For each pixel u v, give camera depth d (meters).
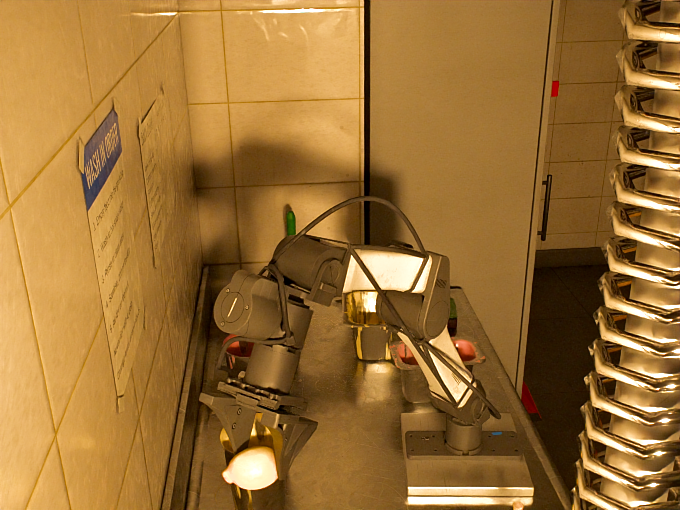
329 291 0.892
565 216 4.088
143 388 1.030
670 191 0.145
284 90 1.743
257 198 1.842
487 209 1.929
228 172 1.810
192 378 1.435
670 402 0.165
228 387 0.874
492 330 2.075
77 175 0.746
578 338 3.491
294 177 1.829
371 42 1.736
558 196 4.037
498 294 2.032
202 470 1.341
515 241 1.972
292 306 0.892
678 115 0.137
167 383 1.237
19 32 0.597
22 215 0.581
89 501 0.732
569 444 2.803
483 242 1.965
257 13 1.670
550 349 3.407
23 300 0.574
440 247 1.960
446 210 1.920
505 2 1.727
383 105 1.797
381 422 1.460
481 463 1.320
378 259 0.982
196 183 1.814
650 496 0.176
